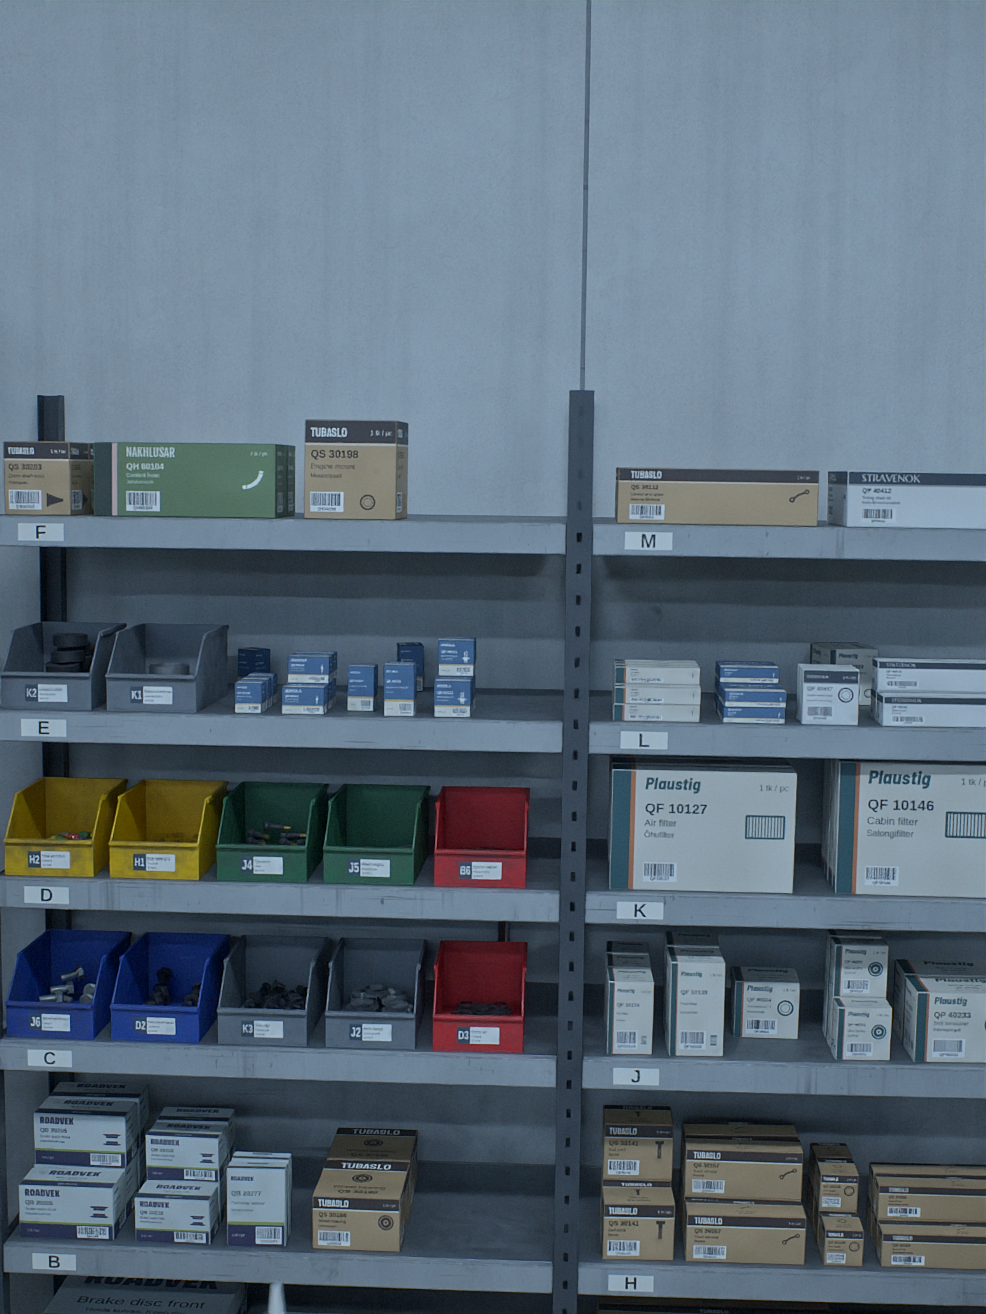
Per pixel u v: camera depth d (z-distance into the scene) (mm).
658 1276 2894
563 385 3180
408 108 3139
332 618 3246
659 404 3175
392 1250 2944
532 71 3122
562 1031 2853
